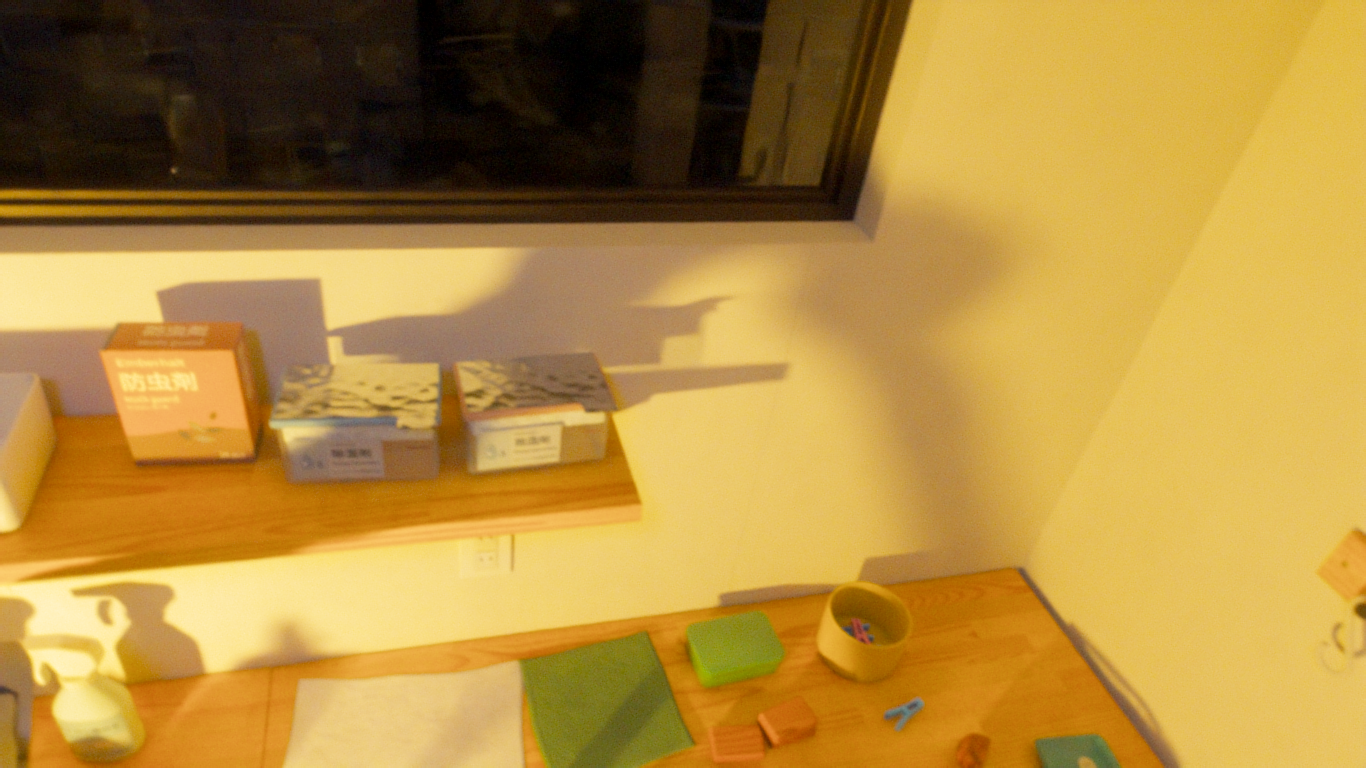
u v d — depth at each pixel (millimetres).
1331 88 998
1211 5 966
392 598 1194
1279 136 1059
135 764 1076
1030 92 973
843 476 1281
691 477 1201
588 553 1240
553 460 924
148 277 844
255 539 805
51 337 855
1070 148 1032
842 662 1294
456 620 1254
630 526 1229
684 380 1094
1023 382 1258
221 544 796
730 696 1259
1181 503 1222
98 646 990
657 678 1263
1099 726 1292
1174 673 1249
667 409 1115
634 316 1016
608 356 1041
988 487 1386
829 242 1027
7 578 756
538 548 1208
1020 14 914
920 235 1052
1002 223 1073
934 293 1113
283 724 1142
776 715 1201
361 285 906
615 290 989
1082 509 1405
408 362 976
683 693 1253
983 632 1412
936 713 1277
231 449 869
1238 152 1102
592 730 1184
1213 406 1165
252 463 884
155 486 843
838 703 1271
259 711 1153
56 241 827
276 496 851
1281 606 1088
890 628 1366
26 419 798
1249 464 1120
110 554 771
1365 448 982
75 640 979
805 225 1058
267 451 901
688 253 984
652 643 1311
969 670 1347
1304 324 1042
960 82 943
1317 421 1033
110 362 788
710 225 1026
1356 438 991
